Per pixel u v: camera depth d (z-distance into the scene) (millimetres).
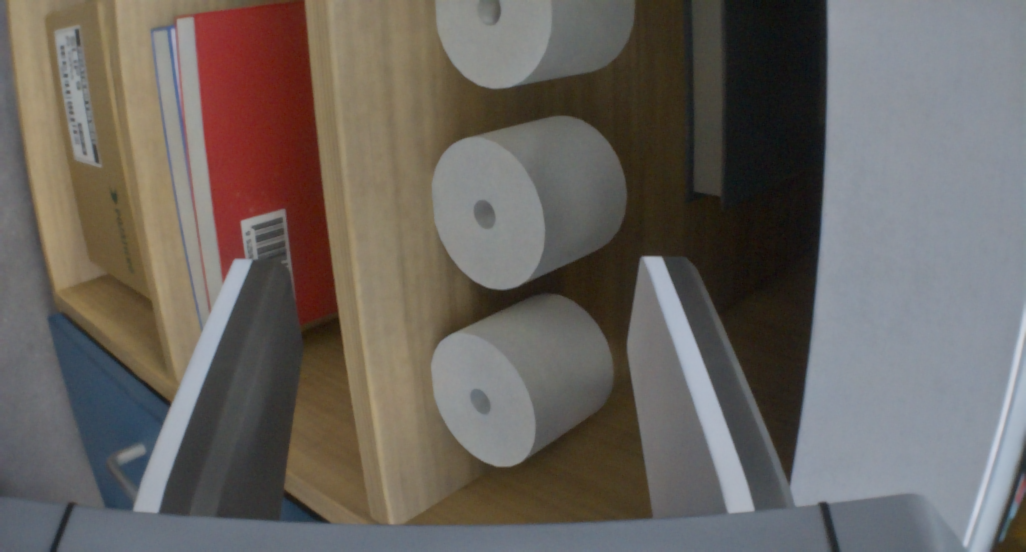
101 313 684
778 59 529
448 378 381
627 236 486
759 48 505
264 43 478
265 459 106
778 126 548
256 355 106
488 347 354
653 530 66
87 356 650
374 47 323
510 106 389
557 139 343
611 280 483
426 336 381
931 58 109
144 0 468
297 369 130
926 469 129
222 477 87
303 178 523
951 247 116
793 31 541
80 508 66
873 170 122
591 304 473
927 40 108
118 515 66
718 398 97
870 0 113
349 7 309
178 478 84
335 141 324
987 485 123
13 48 656
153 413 552
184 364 551
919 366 126
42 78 687
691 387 98
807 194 693
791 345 552
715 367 102
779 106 543
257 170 496
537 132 344
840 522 66
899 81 114
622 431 468
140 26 471
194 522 66
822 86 600
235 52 465
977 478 121
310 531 66
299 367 131
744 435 91
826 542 64
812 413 144
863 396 135
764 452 88
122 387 593
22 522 64
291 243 528
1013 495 346
